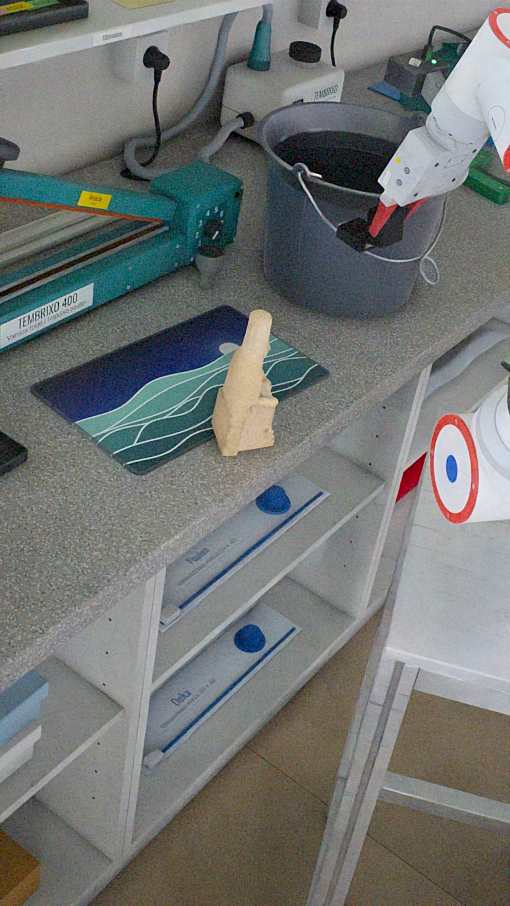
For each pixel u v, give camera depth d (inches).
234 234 70.85
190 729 76.14
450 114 52.17
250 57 82.52
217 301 66.16
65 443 53.67
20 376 57.09
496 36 49.29
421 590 50.12
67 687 60.81
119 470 52.86
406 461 81.97
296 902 74.81
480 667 47.15
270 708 79.47
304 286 66.40
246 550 71.42
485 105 49.38
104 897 72.64
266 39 81.79
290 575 89.31
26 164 72.53
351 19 97.37
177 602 66.88
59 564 47.49
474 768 86.06
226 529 72.58
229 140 84.24
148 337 61.73
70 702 60.08
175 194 66.23
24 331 58.44
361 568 84.55
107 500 51.11
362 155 71.95
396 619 48.43
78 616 45.99
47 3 59.10
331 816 74.35
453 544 52.94
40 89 70.61
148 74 75.41
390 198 55.41
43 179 56.24
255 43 82.01
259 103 82.14
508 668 47.40
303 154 70.59
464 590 50.63
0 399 55.35
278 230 65.90
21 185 54.88
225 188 67.89
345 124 71.00
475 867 79.36
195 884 74.49
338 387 61.53
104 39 58.33
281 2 87.74
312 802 81.06
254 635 82.57
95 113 75.79
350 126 71.09
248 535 72.54
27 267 60.83
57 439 53.79
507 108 48.08
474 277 74.40
